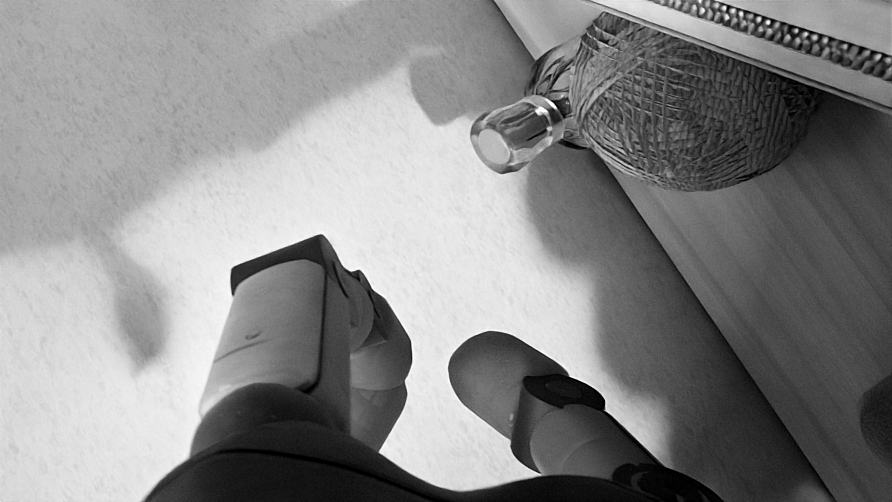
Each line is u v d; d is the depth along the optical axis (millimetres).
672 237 347
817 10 142
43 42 353
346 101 362
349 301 148
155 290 331
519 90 373
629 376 344
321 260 142
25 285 326
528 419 176
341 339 124
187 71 357
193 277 334
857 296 282
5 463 308
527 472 329
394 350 183
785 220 293
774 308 316
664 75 239
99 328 325
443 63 372
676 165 248
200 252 337
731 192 308
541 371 183
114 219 337
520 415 178
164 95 353
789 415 335
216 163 348
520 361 186
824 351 305
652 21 176
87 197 338
